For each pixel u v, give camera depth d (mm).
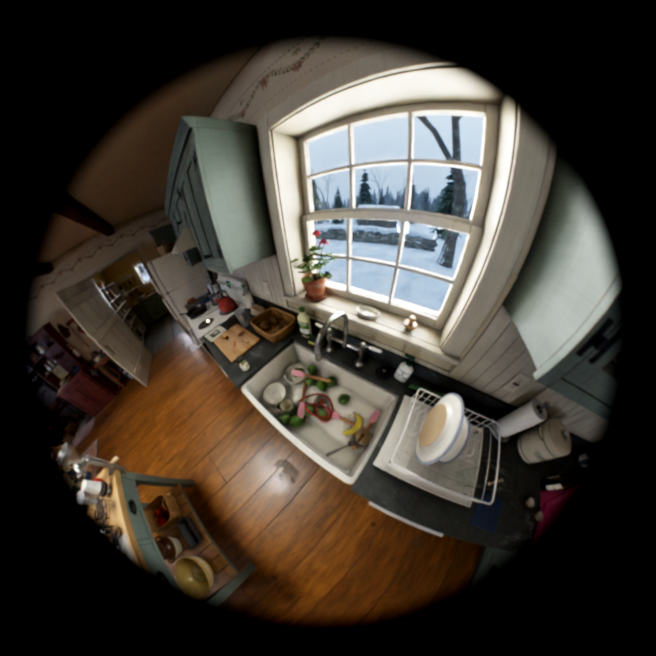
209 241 603
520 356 298
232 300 1324
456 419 287
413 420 519
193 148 230
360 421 724
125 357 1290
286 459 1077
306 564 377
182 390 1580
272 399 875
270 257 853
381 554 403
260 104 218
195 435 1149
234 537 481
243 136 312
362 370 757
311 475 964
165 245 1204
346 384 879
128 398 1320
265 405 854
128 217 927
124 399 1287
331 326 900
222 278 1491
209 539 347
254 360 847
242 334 1006
